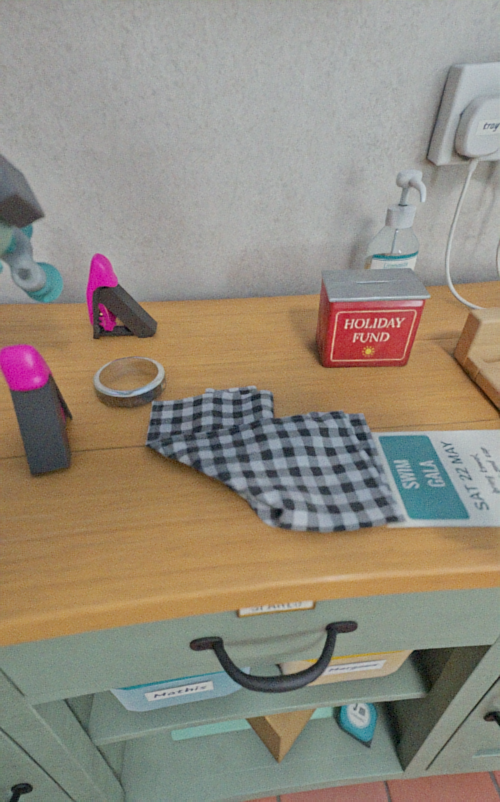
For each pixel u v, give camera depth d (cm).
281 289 66.5
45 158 53.2
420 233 63.7
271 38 48.8
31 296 37.5
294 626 40.1
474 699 57.6
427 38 50.6
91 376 48.9
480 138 51.7
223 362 51.3
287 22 48.3
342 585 31.2
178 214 58.2
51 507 35.4
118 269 61.9
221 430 40.7
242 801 85.0
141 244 60.1
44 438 37.2
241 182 56.7
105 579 30.7
